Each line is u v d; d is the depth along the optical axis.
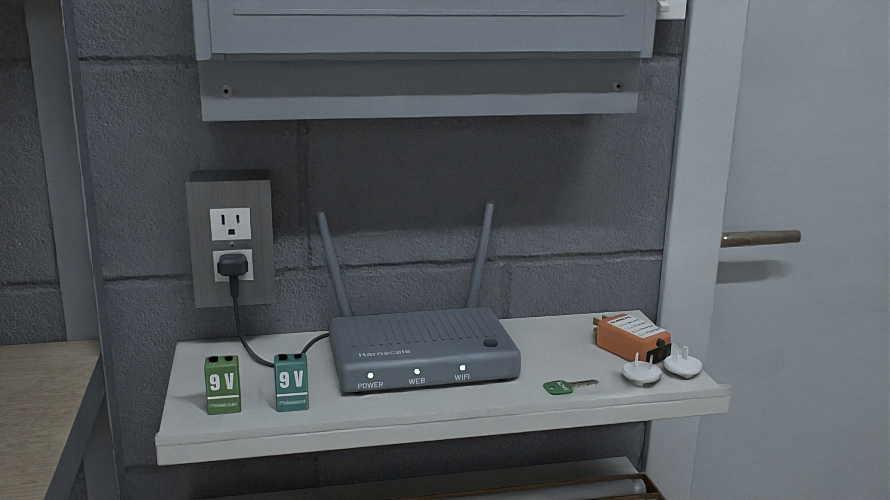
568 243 0.917
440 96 0.742
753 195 1.142
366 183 0.853
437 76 0.737
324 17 0.676
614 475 0.936
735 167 1.124
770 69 1.091
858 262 1.207
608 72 0.766
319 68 0.715
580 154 0.888
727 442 1.258
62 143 0.779
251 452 0.696
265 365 0.813
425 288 0.900
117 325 0.847
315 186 0.844
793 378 1.246
